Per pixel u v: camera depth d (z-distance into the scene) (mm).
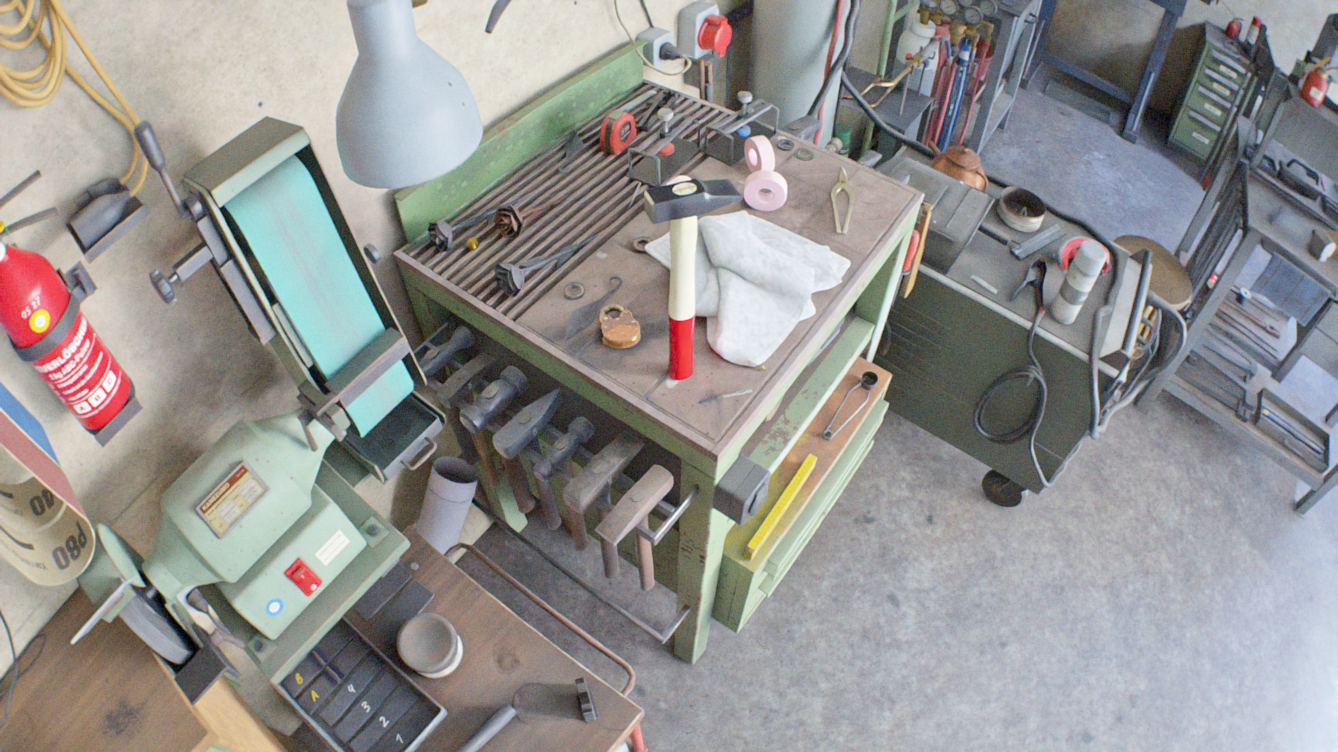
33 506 683
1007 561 1866
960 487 2018
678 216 771
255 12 751
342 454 1020
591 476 996
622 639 1768
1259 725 1441
